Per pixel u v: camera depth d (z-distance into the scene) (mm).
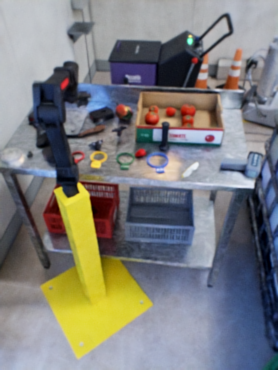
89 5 3446
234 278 1958
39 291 1917
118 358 1650
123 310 1814
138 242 1890
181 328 1751
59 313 1808
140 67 2401
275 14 3276
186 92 1630
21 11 2024
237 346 1682
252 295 1879
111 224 1859
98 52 3807
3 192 1991
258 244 1986
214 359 1639
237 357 1645
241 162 1305
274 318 1631
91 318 1785
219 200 2413
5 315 1817
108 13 3480
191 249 1851
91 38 3663
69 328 1748
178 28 3496
